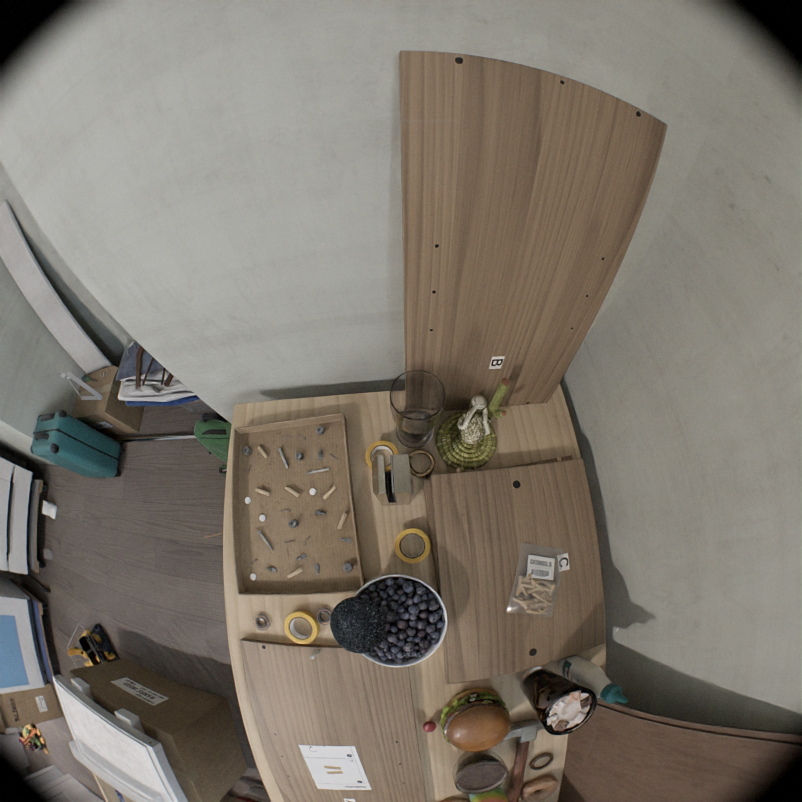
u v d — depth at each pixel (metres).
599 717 0.257
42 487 1.079
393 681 0.372
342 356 0.571
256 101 0.159
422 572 0.468
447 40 0.122
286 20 0.085
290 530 0.492
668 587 0.305
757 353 0.176
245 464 0.541
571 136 0.187
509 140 0.201
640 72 0.097
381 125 0.208
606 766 0.171
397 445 0.562
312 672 0.374
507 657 0.372
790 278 0.101
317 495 0.519
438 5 0.085
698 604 0.231
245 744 0.688
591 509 0.473
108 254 0.253
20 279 0.548
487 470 0.509
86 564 0.986
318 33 0.106
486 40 0.117
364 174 0.258
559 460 0.518
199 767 0.374
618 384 0.466
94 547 1.041
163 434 1.344
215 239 0.297
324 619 0.431
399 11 0.092
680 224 0.248
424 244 0.301
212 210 0.260
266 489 0.522
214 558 1.101
